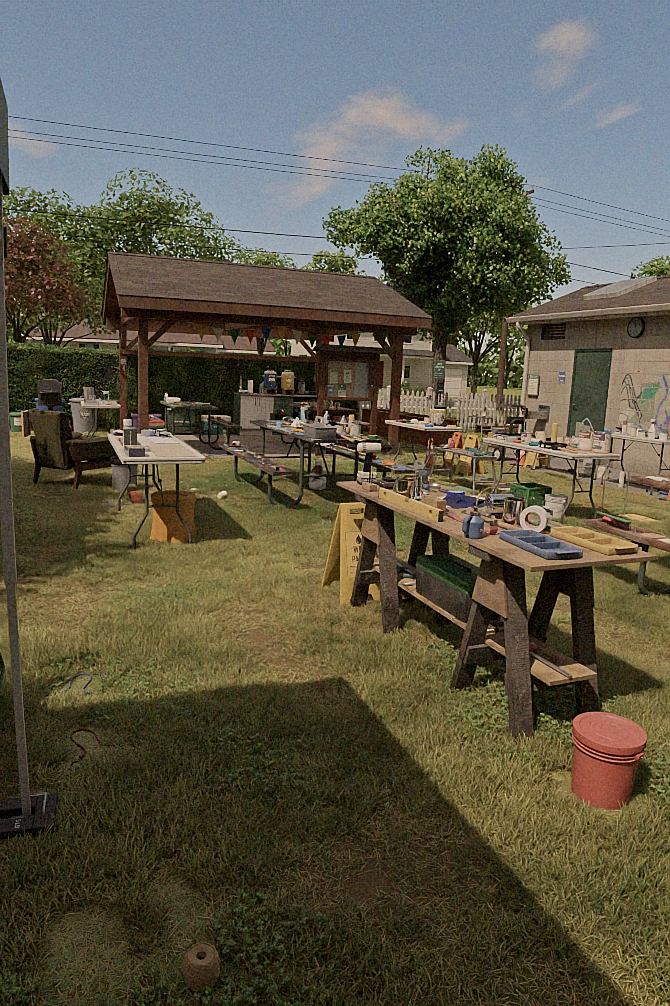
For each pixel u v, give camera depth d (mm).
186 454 5006
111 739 2505
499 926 1669
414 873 1881
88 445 7419
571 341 12276
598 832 2043
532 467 10738
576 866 1914
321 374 11031
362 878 1854
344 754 2462
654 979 1535
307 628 3704
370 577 3981
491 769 2379
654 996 1486
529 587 4498
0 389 1758
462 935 1664
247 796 2165
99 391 13962
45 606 3851
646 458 10745
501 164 15675
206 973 1459
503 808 2143
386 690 2979
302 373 15460
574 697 2898
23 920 1614
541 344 13067
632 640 3699
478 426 17187
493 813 2130
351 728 2668
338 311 10589
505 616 2606
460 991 1500
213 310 9882
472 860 1924
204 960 1478
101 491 7189
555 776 2379
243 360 14943
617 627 3849
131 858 1857
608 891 1820
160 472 8837
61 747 2356
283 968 1500
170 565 4703
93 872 1802
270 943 1579
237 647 3308
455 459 11601
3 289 1714
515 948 1614
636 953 1585
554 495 7066
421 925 1693
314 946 1582
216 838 1956
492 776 2302
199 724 2581
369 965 1560
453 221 15242
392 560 3684
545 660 2693
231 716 2649
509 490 8233
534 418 12884
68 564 4597
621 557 2506
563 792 2203
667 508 7817
